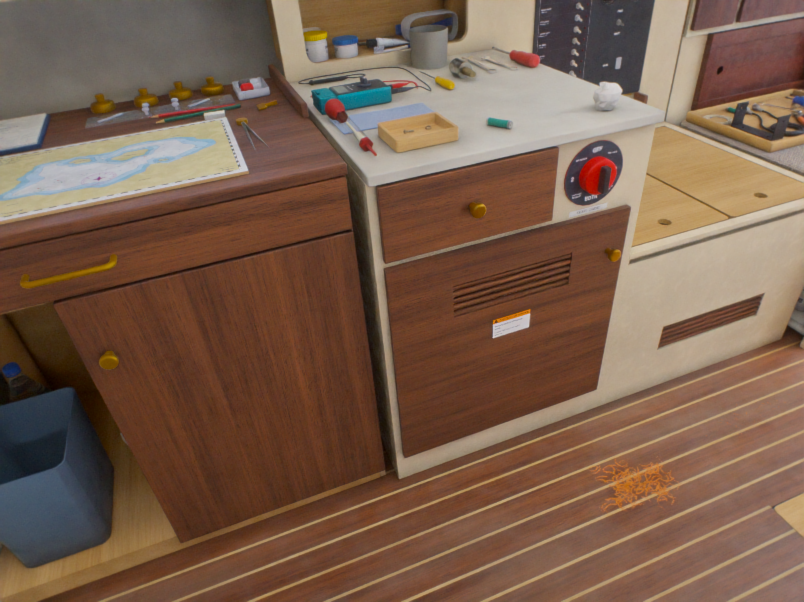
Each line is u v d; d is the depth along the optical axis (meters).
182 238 0.870
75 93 1.592
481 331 1.187
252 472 1.197
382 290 1.053
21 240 0.785
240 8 1.627
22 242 0.787
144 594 1.191
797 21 1.861
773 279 1.506
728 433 1.425
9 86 1.523
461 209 1.002
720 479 1.320
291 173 0.881
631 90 1.777
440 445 1.345
